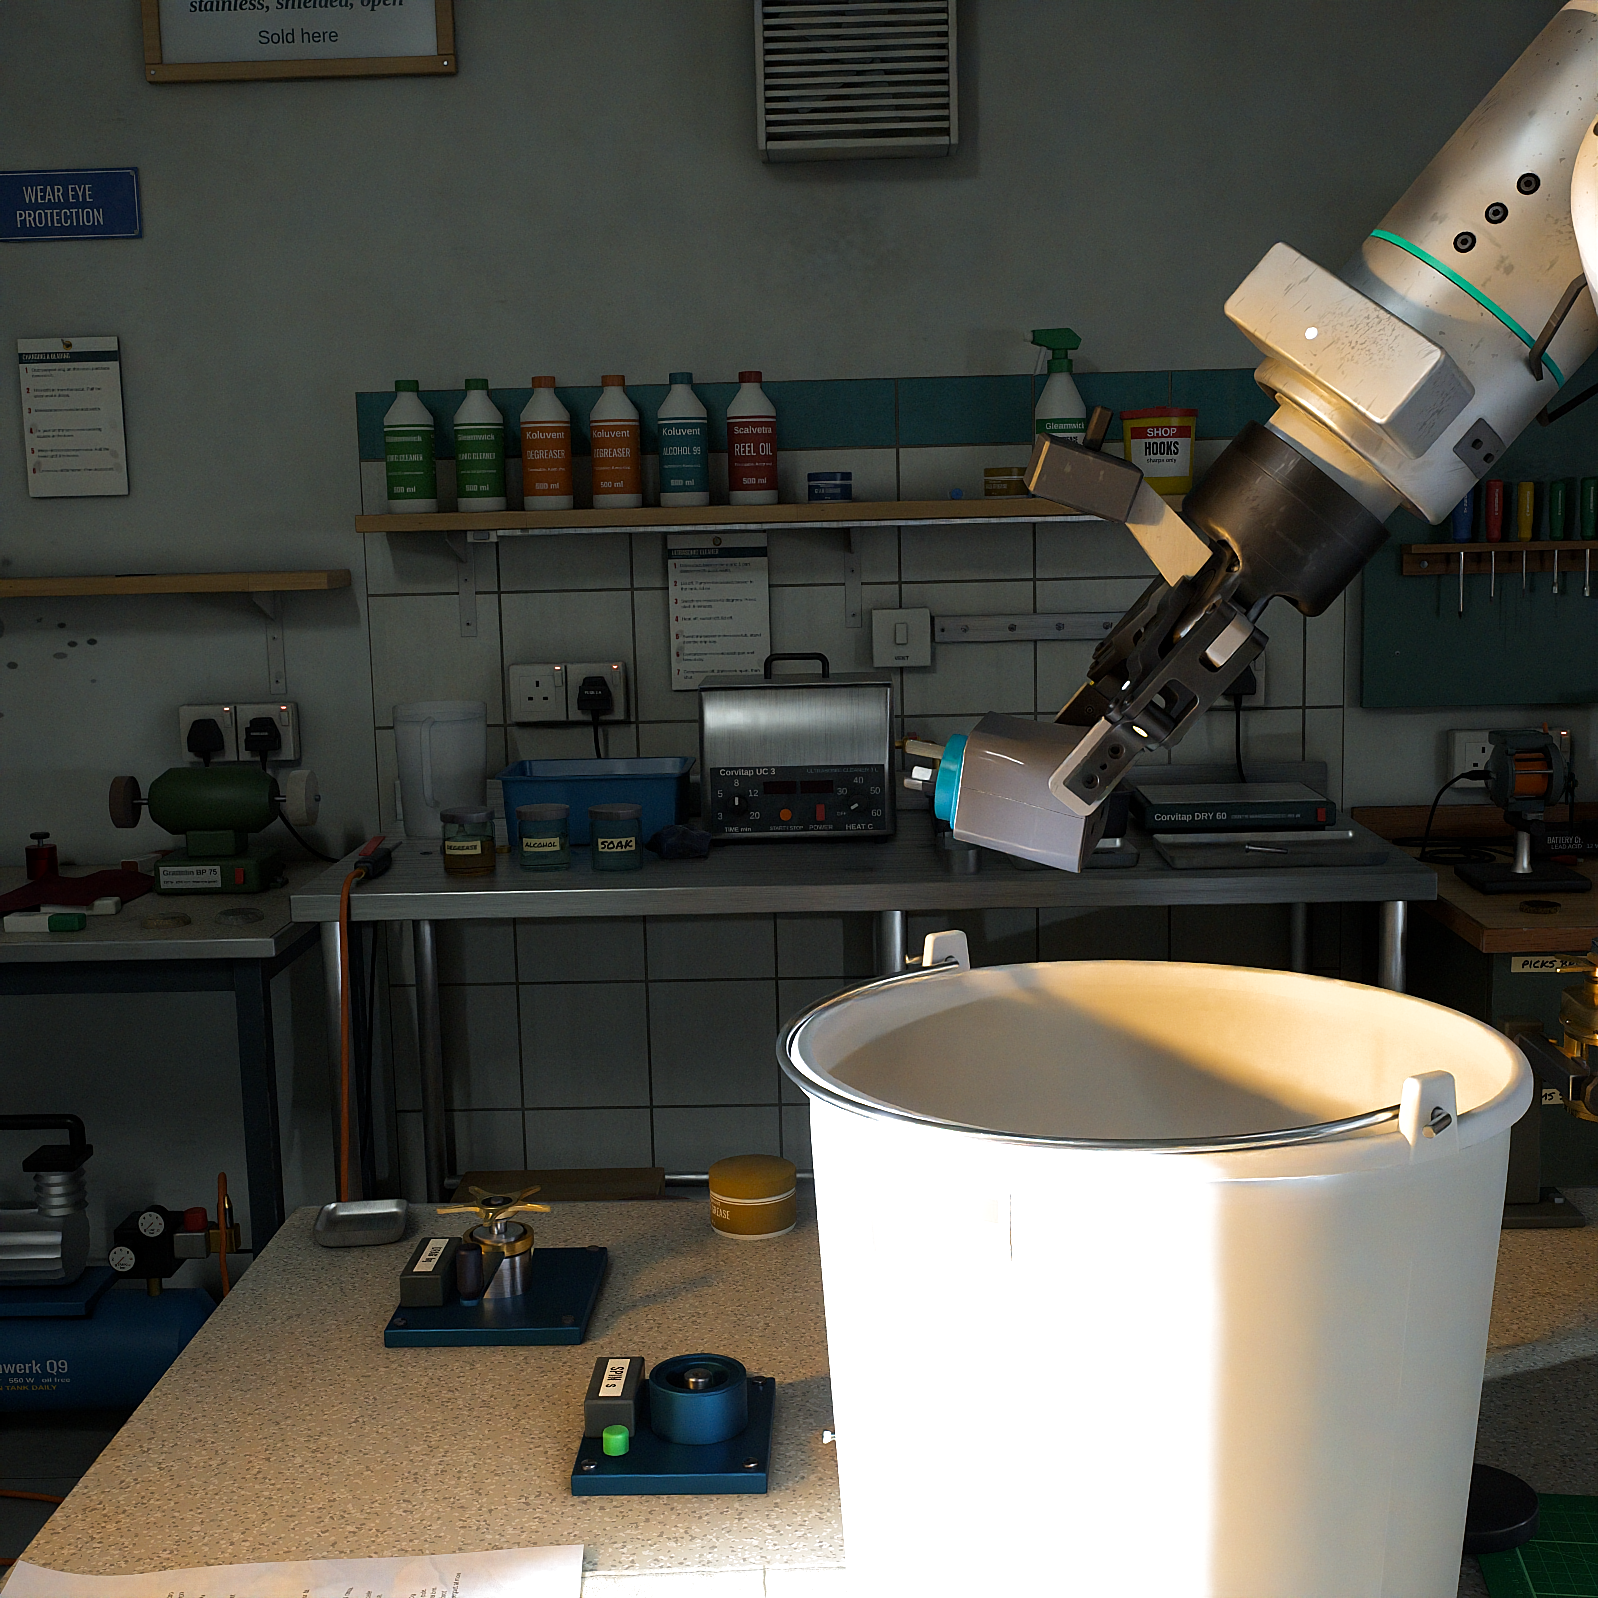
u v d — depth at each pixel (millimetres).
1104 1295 738
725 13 2895
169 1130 3156
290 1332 1295
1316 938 3066
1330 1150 721
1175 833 2765
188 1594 975
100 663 3052
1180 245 2925
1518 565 2937
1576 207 641
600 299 2957
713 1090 3124
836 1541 1016
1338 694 3012
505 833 2911
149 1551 1024
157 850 3092
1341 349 766
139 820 3086
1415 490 788
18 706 3065
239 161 2941
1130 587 2997
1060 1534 765
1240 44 2883
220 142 2938
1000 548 2994
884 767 2714
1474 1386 811
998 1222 750
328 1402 1191
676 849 2646
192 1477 1102
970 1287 763
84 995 3128
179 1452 1132
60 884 2905
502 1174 3013
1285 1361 740
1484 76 2881
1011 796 852
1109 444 2968
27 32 2923
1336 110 2893
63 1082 3149
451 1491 1079
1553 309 766
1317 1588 765
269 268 2962
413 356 2975
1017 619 2999
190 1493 1084
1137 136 2905
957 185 2921
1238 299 800
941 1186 763
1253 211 2916
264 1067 2567
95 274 2970
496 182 2936
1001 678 3021
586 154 2928
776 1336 1269
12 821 3091
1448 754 3015
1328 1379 747
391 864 2675
